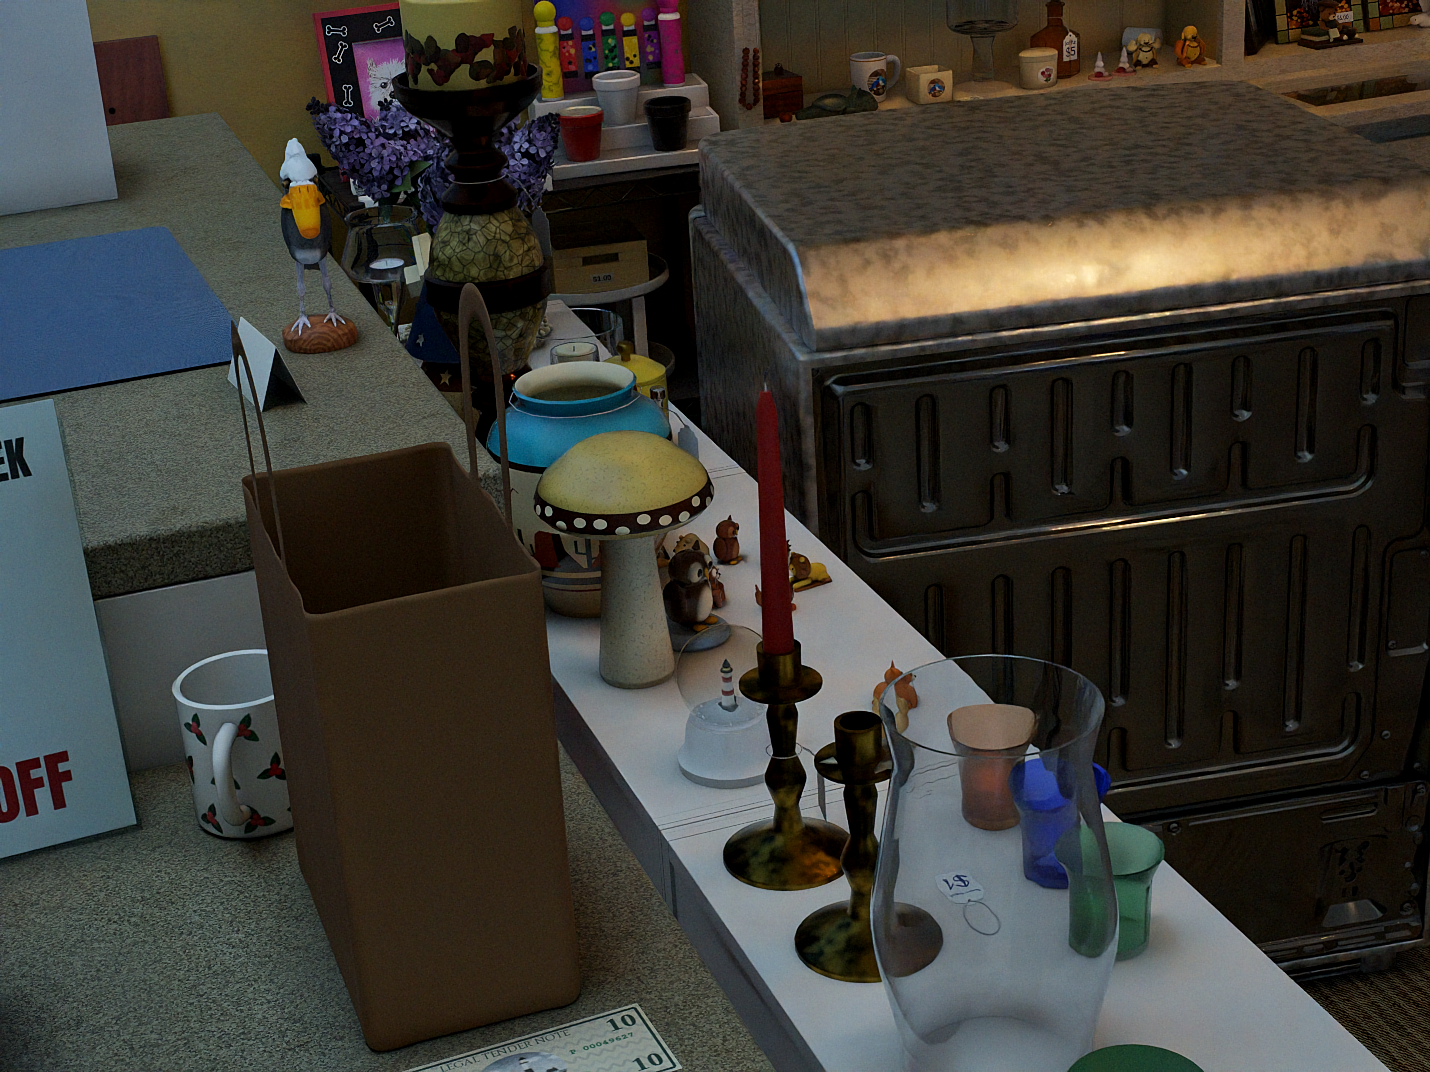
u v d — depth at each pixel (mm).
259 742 1414
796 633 1891
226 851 1431
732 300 2622
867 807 1417
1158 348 2398
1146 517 2477
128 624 1501
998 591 2475
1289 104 2789
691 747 1670
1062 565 2469
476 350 2094
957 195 2490
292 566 1331
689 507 1736
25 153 2260
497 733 1181
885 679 1748
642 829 1671
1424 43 3929
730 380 2703
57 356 1831
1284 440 2466
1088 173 2543
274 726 1416
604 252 3470
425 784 1176
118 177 2394
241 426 1662
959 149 2678
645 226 3786
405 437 1621
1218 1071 1323
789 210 2473
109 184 2301
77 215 2257
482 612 1153
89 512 1524
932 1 3809
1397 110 3616
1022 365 2374
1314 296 2401
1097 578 2484
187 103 3462
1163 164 2560
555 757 1197
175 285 1999
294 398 1713
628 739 1737
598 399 1858
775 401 2449
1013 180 2534
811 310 2313
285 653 1247
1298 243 2401
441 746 1172
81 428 1679
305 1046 1235
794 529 2092
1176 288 2366
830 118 2862
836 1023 1387
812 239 2364
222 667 1471
